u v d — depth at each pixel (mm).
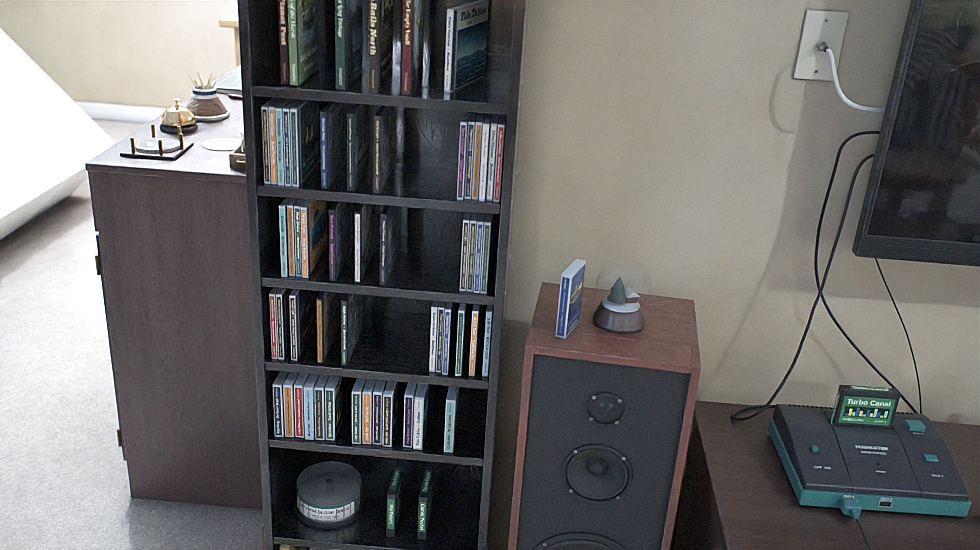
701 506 1673
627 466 1509
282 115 1439
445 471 1956
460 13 1414
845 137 1633
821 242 1715
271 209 1570
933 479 1506
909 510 1492
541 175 1702
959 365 1796
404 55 1385
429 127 1657
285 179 1479
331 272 1539
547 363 1462
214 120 2269
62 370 2812
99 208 1979
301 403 1653
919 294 1742
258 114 1453
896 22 1549
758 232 1716
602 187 1703
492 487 1865
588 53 1607
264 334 1590
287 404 1653
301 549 1895
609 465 1540
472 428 1743
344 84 1410
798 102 1614
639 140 1662
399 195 1473
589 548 1603
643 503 1537
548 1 1576
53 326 3057
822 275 1741
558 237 1749
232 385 2136
